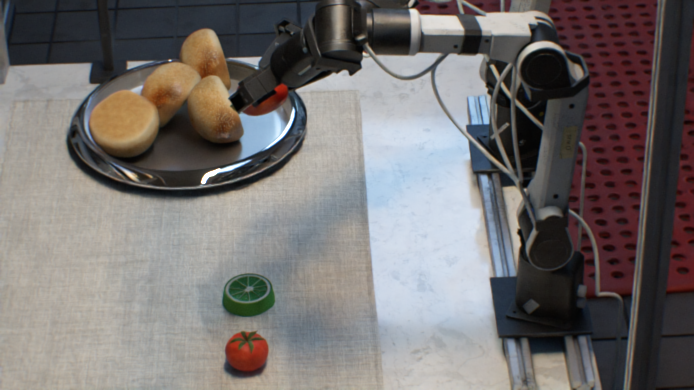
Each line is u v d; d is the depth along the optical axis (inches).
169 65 116.21
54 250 107.58
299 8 188.53
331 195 111.57
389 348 99.81
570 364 96.56
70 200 111.70
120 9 189.20
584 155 113.27
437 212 109.98
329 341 100.33
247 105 92.60
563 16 184.95
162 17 187.33
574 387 95.63
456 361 98.80
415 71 123.15
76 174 113.97
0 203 111.59
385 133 117.08
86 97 118.65
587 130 167.86
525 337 98.45
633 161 163.63
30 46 183.19
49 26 186.36
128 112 113.88
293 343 100.26
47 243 108.16
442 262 105.97
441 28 89.28
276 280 104.85
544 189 94.89
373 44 88.83
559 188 94.83
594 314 146.87
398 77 89.80
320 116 118.79
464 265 105.69
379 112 119.11
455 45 89.61
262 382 97.67
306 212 110.19
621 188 160.26
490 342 100.03
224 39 183.45
